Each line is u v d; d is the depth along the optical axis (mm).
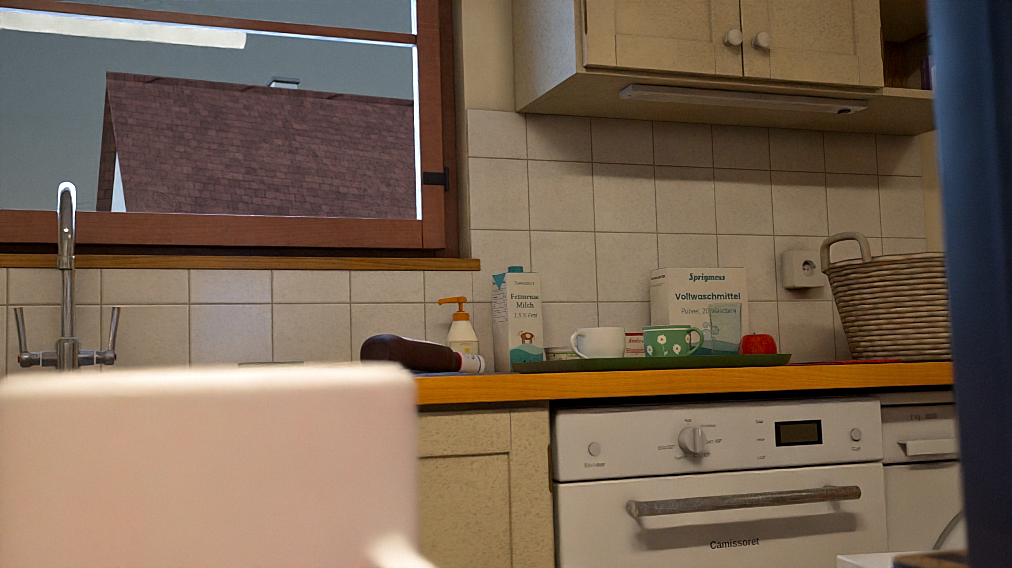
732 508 1652
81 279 1948
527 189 2275
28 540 254
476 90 2263
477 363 1993
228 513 249
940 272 1999
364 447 272
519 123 2282
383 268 2144
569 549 1611
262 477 253
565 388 1599
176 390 250
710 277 2260
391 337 1842
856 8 2219
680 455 1688
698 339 2237
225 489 250
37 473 254
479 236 2227
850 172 2577
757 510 1732
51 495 251
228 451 251
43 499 252
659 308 2261
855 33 2215
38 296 1921
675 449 1685
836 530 1782
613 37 2011
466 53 2262
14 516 257
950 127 310
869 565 1376
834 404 1799
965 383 305
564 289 2285
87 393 251
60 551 249
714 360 1803
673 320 2222
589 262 2311
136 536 246
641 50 2030
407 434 292
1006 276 288
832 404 1797
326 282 2105
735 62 2103
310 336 2084
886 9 2411
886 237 2598
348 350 2108
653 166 2388
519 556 1571
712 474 1711
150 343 1979
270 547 252
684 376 1672
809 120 2449
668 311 2223
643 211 2369
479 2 2284
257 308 2053
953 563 470
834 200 2554
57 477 251
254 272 2057
